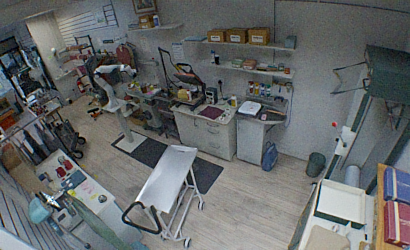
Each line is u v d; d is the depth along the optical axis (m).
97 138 4.051
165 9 2.652
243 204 2.454
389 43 1.391
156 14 2.794
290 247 1.651
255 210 2.357
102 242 1.725
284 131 2.776
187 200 2.628
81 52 4.754
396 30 1.291
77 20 4.042
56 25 4.722
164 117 3.909
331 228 1.242
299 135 2.658
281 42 2.069
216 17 2.326
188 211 2.492
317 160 2.590
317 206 1.322
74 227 1.480
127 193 2.836
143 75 3.886
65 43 5.089
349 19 1.507
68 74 5.504
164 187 1.757
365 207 1.289
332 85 1.994
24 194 1.417
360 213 1.257
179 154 2.065
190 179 2.899
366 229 1.143
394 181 0.865
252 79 2.592
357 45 1.596
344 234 1.180
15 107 6.037
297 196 2.391
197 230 2.265
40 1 2.044
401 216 0.711
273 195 2.477
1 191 0.945
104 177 3.144
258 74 2.495
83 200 1.735
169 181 1.805
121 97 4.953
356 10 1.421
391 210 0.751
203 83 2.975
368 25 1.429
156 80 3.505
